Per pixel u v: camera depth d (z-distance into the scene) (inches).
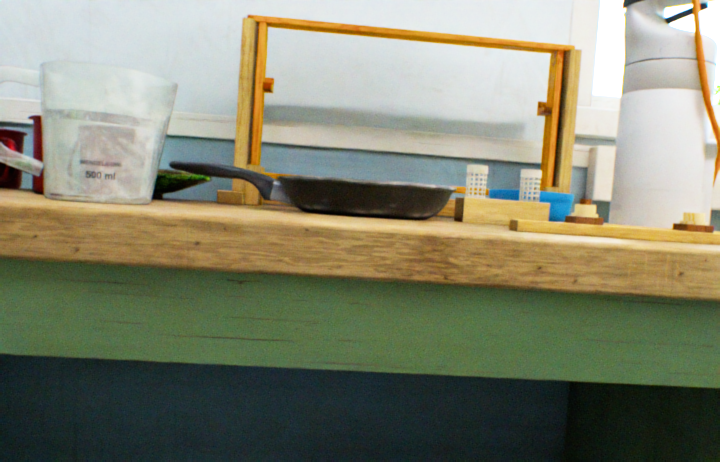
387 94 40.08
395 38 36.51
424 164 40.56
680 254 16.68
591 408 38.33
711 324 18.34
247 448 40.78
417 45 40.04
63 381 39.55
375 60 39.89
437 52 40.18
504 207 29.13
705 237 21.27
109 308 16.90
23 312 16.73
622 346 18.16
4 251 15.26
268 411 40.74
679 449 28.94
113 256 15.48
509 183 41.10
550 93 37.12
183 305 17.06
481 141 40.53
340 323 17.44
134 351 17.03
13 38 38.03
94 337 16.92
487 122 40.72
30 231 15.29
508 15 40.40
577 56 35.95
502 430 42.12
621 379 18.22
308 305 17.34
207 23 38.90
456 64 40.32
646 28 25.32
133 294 16.93
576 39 40.74
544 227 20.69
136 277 16.91
